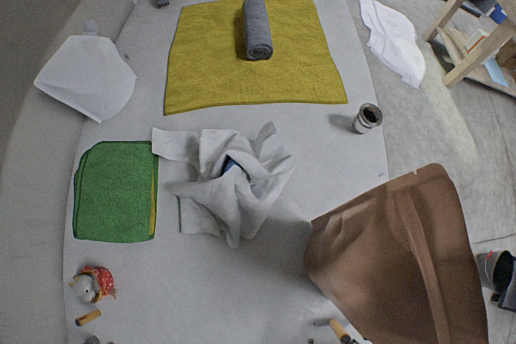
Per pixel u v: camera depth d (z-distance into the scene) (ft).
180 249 1.176
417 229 0.318
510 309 2.420
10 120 0.753
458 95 4.590
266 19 1.383
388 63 4.804
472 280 0.210
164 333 1.051
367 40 5.038
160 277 1.138
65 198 1.255
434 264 0.286
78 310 1.074
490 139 4.237
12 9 0.550
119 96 1.342
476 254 3.552
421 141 4.281
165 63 1.498
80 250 1.180
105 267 1.153
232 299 1.101
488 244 3.571
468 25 5.510
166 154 1.273
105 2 1.328
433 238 0.286
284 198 1.226
